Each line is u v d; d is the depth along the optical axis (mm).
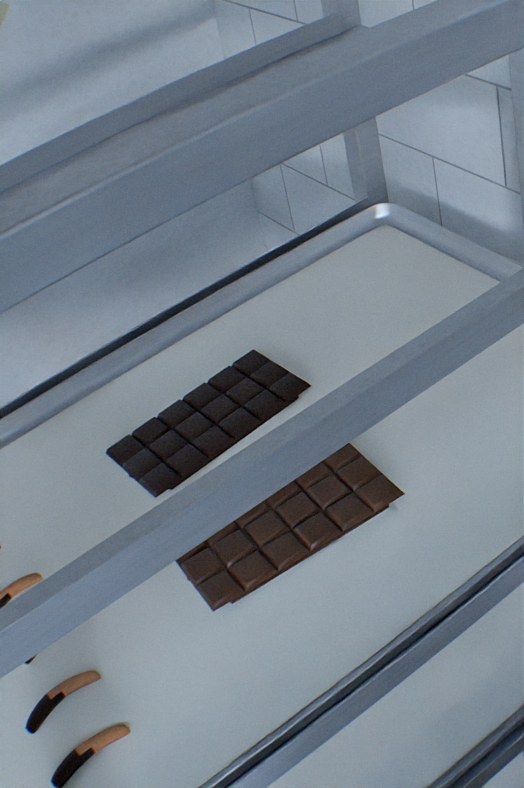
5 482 722
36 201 297
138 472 712
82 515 692
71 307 1172
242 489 429
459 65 397
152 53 1128
